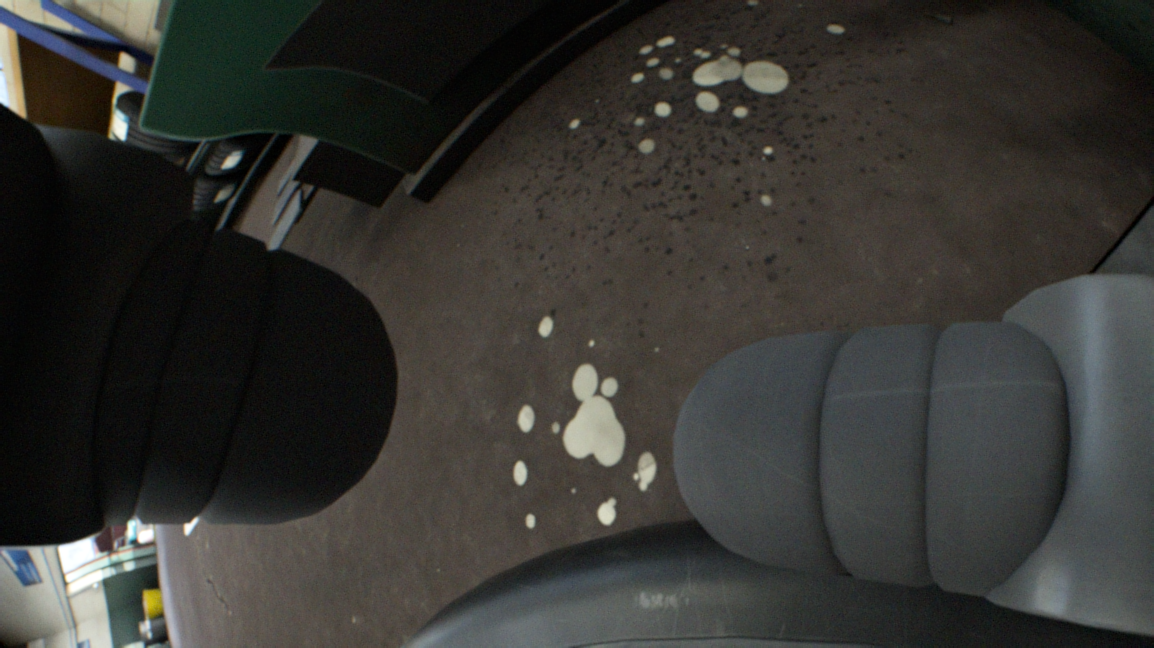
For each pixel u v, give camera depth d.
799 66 0.300
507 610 0.131
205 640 1.116
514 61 0.332
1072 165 0.241
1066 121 0.228
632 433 0.396
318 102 0.179
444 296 0.455
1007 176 0.266
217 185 0.461
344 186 0.360
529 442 0.432
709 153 0.341
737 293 0.352
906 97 0.277
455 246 0.444
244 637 0.831
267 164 0.912
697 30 0.318
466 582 0.481
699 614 0.109
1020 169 0.261
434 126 0.360
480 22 0.219
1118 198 0.232
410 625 0.527
